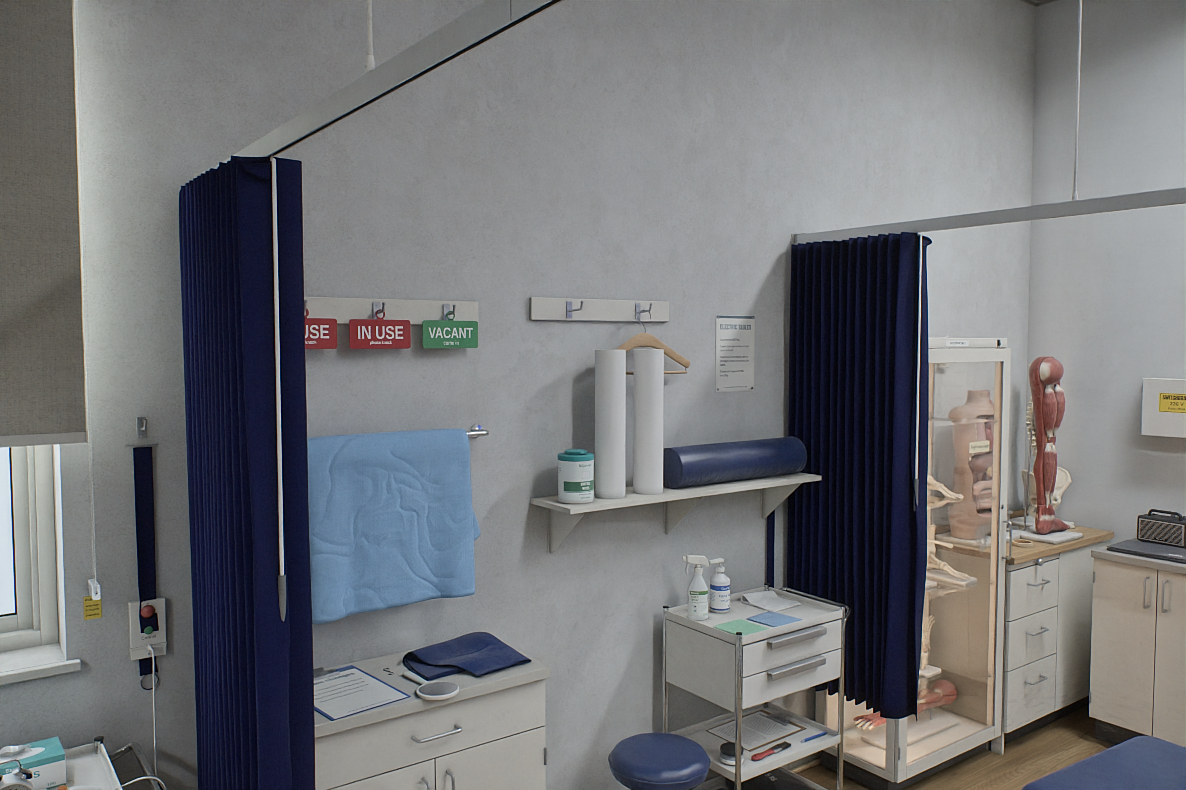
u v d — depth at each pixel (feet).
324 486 8.283
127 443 7.681
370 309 8.835
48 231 7.058
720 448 11.014
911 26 13.699
